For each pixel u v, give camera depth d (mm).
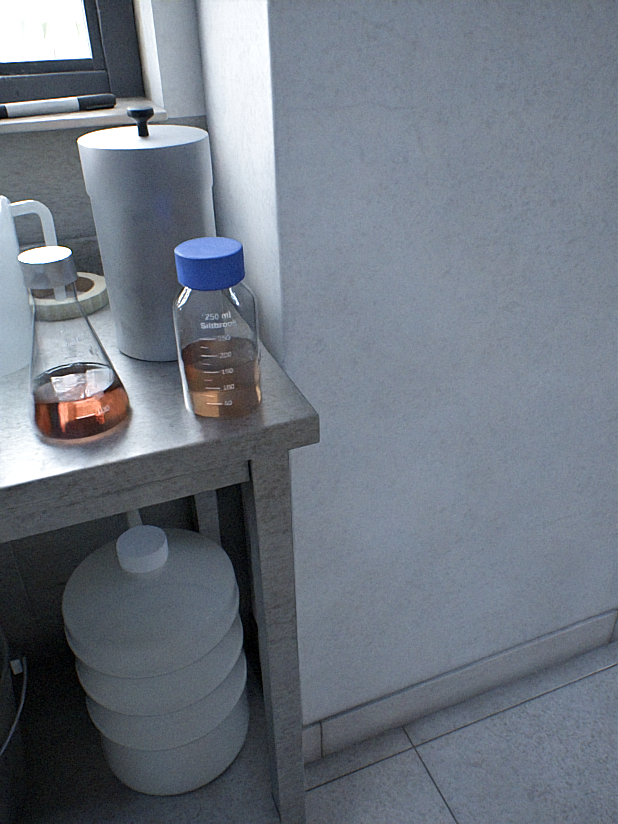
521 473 1019
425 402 882
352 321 783
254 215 762
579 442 1036
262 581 702
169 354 685
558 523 1113
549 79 732
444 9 656
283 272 722
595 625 1295
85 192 856
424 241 768
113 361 693
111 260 648
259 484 640
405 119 693
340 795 1107
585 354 951
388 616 1061
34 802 944
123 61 910
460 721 1214
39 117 795
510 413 950
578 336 929
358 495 915
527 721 1212
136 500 608
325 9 616
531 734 1191
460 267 803
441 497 978
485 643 1198
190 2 802
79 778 972
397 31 649
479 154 743
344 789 1115
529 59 713
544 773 1132
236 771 976
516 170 770
